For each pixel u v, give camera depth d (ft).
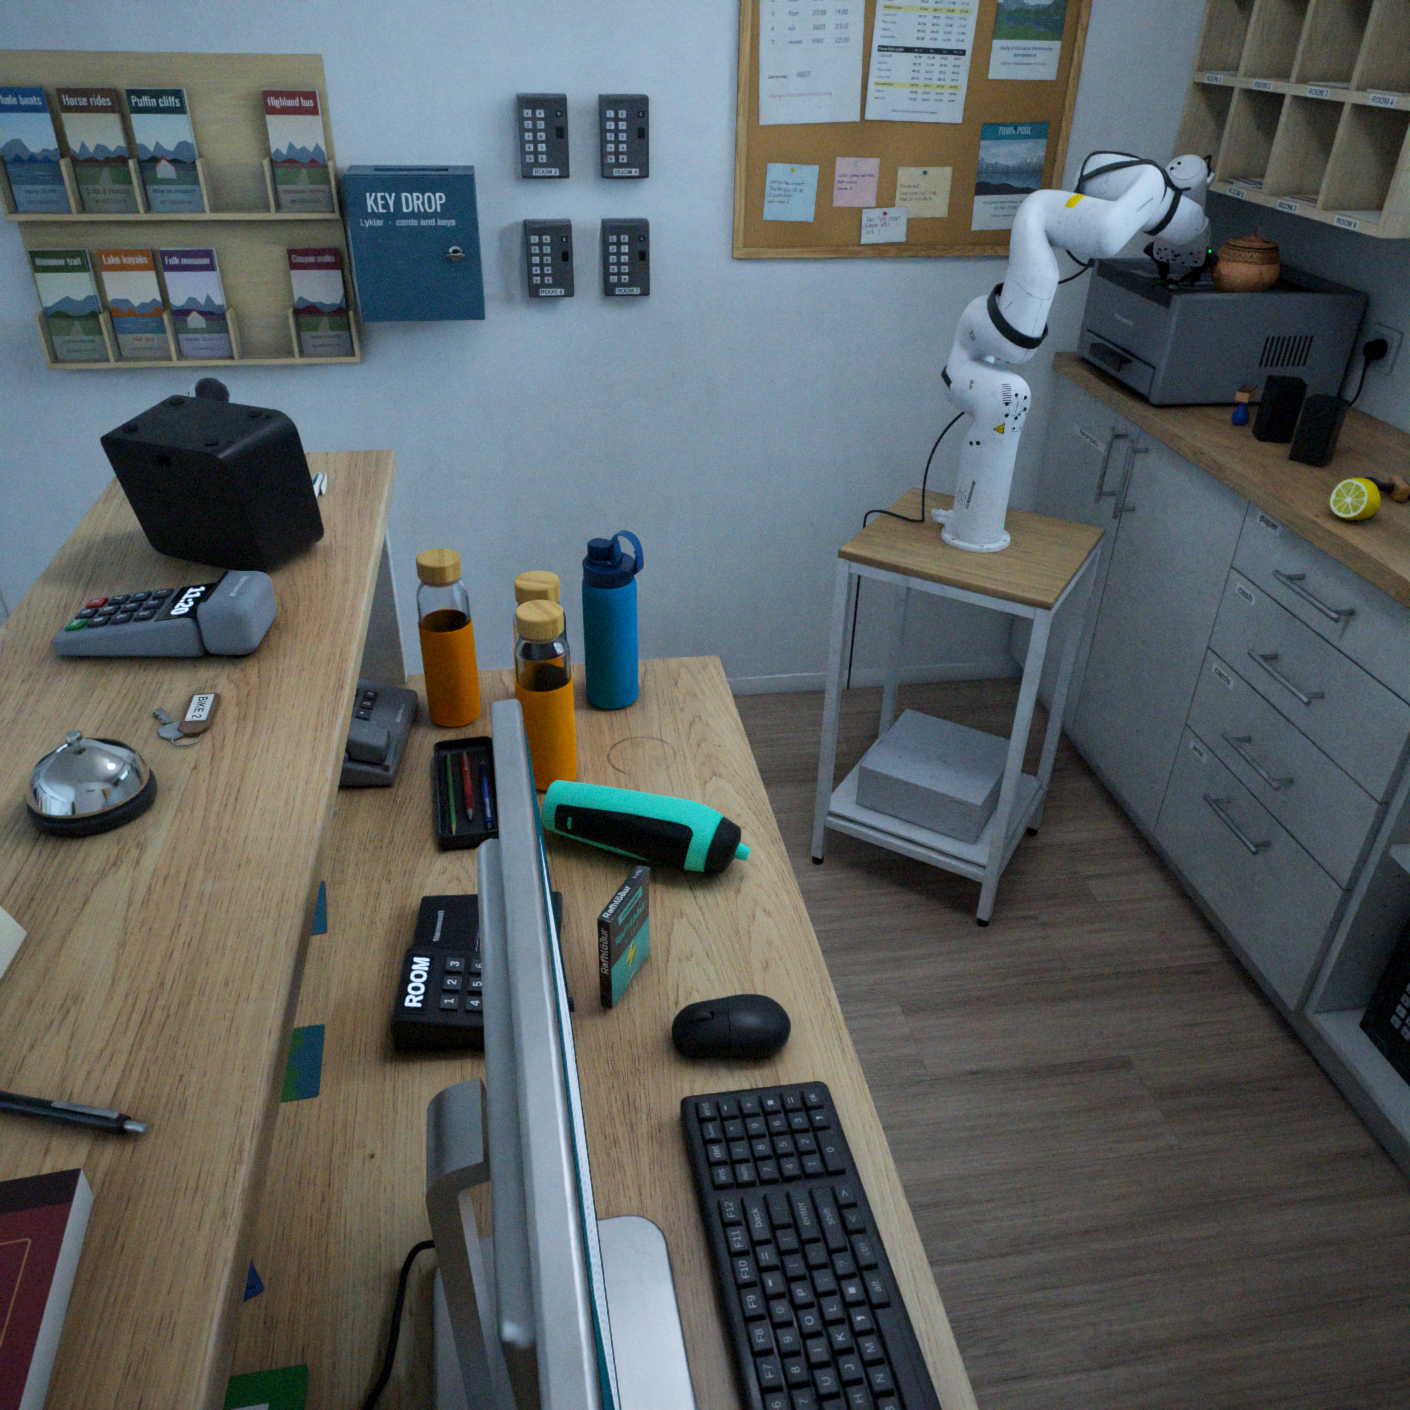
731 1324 2.729
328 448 8.293
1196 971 7.252
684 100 7.482
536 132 7.304
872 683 10.120
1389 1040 6.154
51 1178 1.801
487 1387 2.505
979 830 7.537
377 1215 3.021
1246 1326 5.312
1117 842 8.347
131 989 2.245
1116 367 7.764
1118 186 6.115
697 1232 3.000
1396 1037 6.101
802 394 8.662
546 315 8.053
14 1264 1.680
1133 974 7.218
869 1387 2.622
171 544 3.858
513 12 7.071
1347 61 6.803
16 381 7.716
